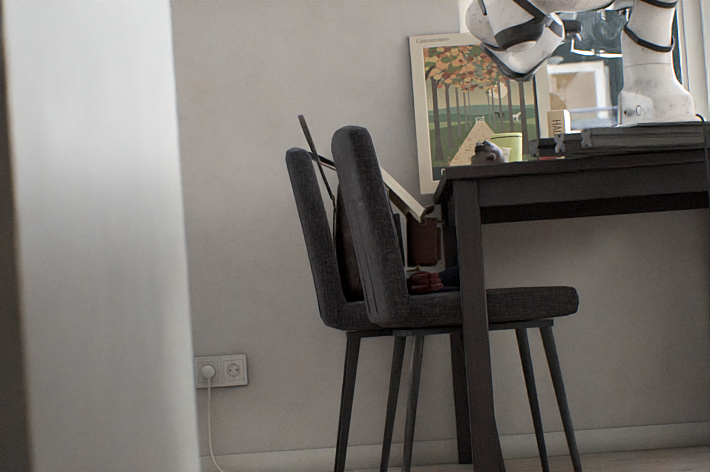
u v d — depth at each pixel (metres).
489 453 4.862
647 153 4.863
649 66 4.742
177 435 2.095
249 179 6.005
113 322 1.752
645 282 5.976
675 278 5.975
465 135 5.959
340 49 6.013
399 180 5.998
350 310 5.446
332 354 5.984
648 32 4.743
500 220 5.922
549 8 4.650
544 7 4.649
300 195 5.475
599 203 5.919
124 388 1.785
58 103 1.571
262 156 6.007
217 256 6.000
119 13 1.909
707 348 5.967
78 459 1.549
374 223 4.942
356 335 5.491
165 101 2.185
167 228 2.130
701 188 4.892
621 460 5.613
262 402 5.983
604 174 4.897
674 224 5.980
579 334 5.974
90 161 1.695
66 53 1.620
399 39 6.011
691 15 6.252
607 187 4.895
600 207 5.918
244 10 6.022
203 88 6.016
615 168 4.890
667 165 4.895
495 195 4.899
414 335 4.980
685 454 5.665
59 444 1.480
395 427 5.974
